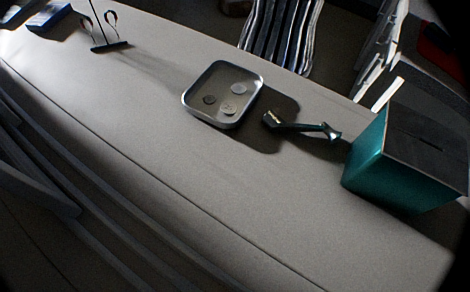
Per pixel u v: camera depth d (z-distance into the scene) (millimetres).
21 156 241
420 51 469
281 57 717
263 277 219
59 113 313
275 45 696
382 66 601
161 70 355
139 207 251
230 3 1984
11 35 423
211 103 317
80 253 225
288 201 257
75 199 251
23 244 225
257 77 336
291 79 349
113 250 228
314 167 277
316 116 315
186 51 378
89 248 228
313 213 250
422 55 464
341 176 268
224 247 232
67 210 216
